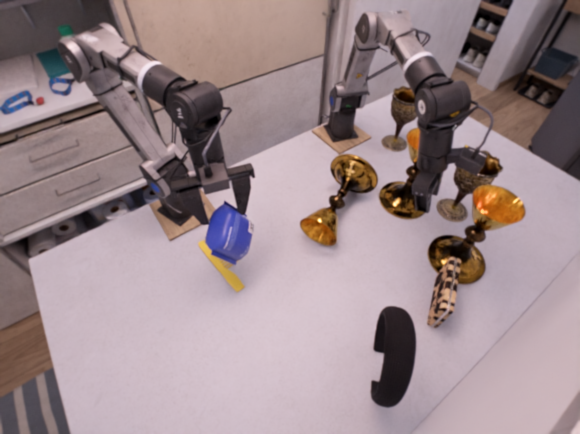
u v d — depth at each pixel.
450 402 0.508
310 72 1.466
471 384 0.499
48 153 1.140
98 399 0.573
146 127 0.684
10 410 1.243
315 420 0.556
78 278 0.725
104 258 0.759
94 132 1.188
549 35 2.596
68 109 1.065
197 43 1.090
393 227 0.820
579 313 0.360
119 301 0.692
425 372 0.605
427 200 0.614
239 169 0.596
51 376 1.326
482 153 0.567
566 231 0.814
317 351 0.630
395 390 0.469
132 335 0.647
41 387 1.299
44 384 1.306
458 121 0.529
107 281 0.722
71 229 1.549
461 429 0.346
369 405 0.571
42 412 1.242
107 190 1.378
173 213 0.807
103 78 0.615
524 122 2.479
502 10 2.473
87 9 1.316
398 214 0.838
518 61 2.688
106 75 0.617
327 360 0.619
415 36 0.613
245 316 0.674
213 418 0.557
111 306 0.685
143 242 0.788
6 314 1.400
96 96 0.636
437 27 1.672
